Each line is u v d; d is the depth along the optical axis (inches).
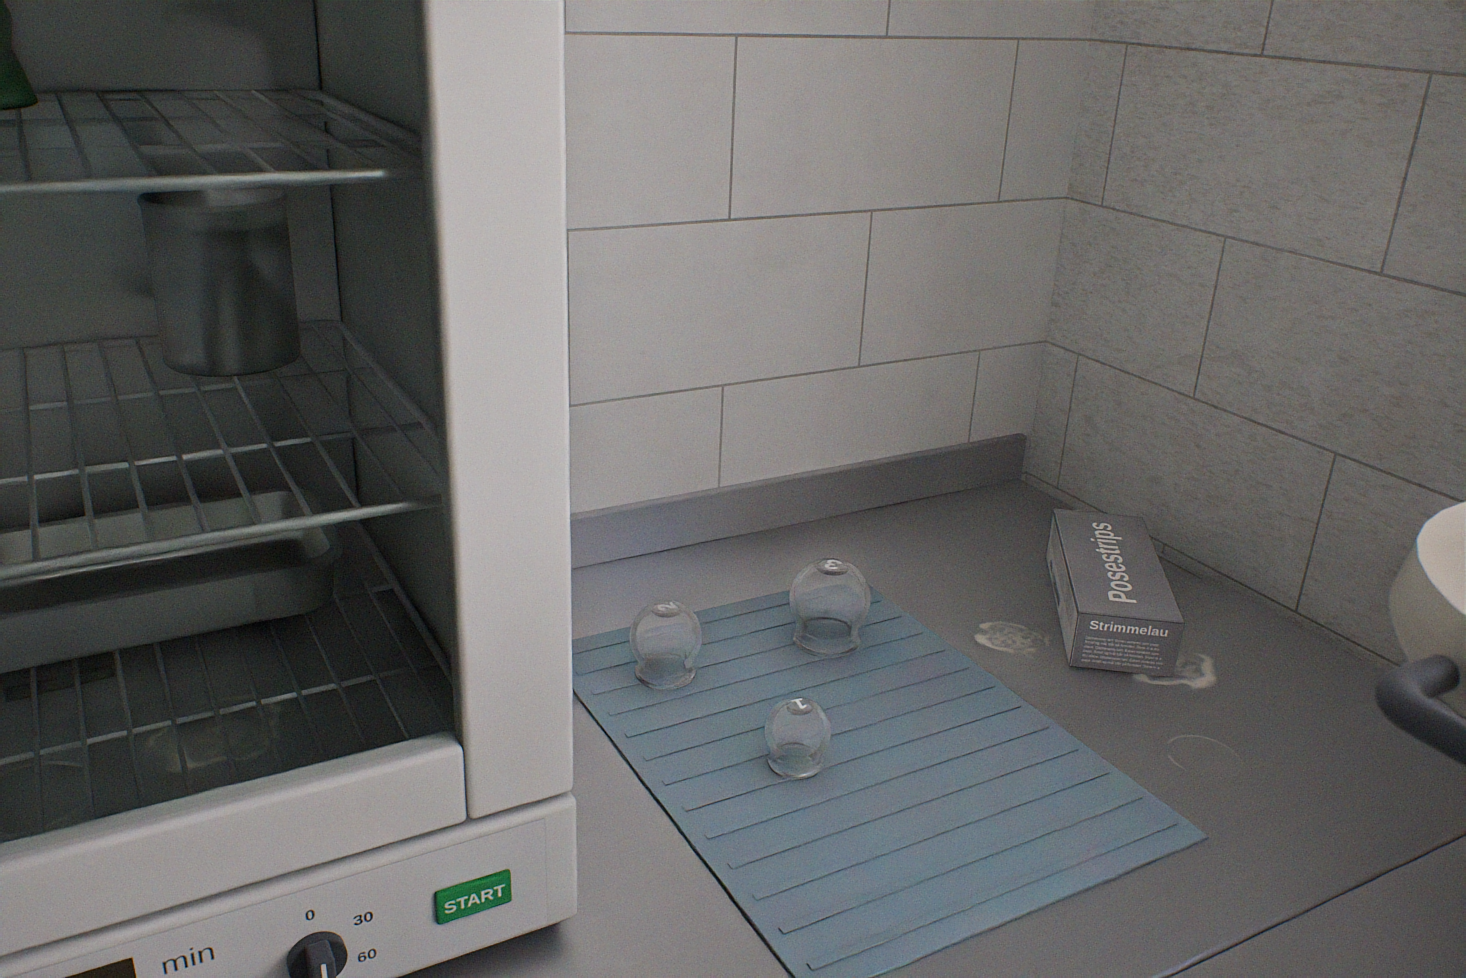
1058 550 42.46
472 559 22.16
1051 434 51.36
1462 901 28.99
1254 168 40.80
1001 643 39.38
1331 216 38.64
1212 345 43.43
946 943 26.93
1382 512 38.71
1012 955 26.83
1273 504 42.24
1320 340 39.66
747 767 32.56
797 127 41.48
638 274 40.59
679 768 32.41
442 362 20.65
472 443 21.32
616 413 42.11
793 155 41.79
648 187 39.62
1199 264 43.37
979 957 26.74
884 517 48.13
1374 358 38.12
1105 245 47.09
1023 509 49.38
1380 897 29.01
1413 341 36.93
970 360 49.16
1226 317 42.72
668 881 28.57
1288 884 29.31
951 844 30.00
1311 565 41.29
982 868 29.23
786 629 39.44
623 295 40.60
